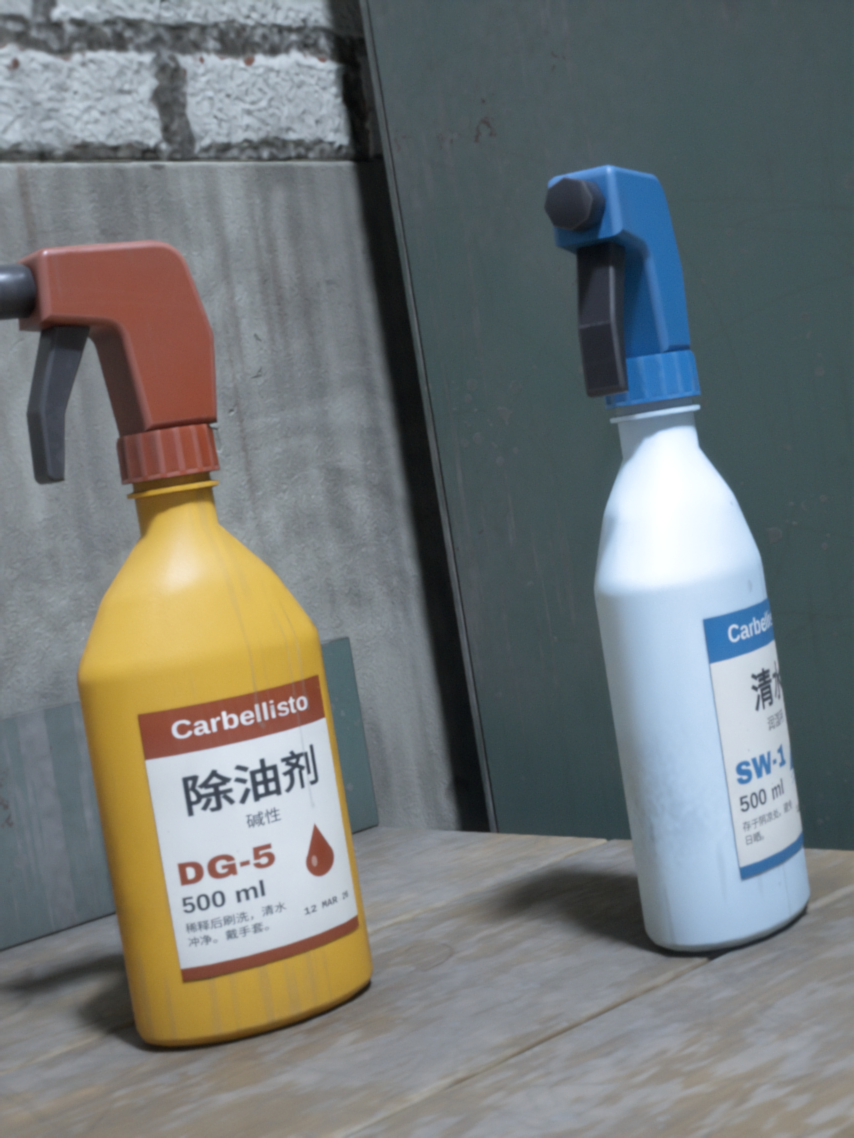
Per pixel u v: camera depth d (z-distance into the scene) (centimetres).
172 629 61.0
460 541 96.9
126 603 61.4
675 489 63.7
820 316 79.1
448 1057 56.7
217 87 95.1
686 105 82.4
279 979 62.0
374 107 102.5
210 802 61.1
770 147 79.6
